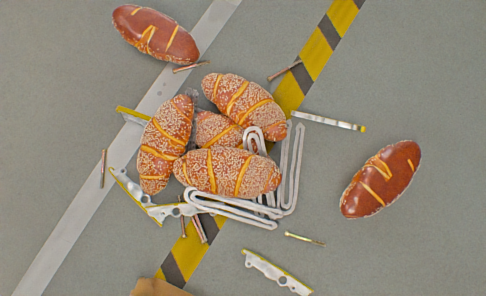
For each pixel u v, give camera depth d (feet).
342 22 2.983
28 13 3.040
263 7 3.016
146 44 2.781
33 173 2.795
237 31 2.980
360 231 2.694
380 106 2.858
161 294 2.625
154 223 2.721
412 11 3.000
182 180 2.570
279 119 2.674
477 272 2.627
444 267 2.639
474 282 2.615
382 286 2.623
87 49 2.970
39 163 2.809
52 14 3.034
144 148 2.614
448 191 2.737
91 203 2.733
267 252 2.677
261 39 2.965
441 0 3.018
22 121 2.870
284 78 2.902
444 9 3.003
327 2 3.019
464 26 2.975
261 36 2.970
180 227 2.714
